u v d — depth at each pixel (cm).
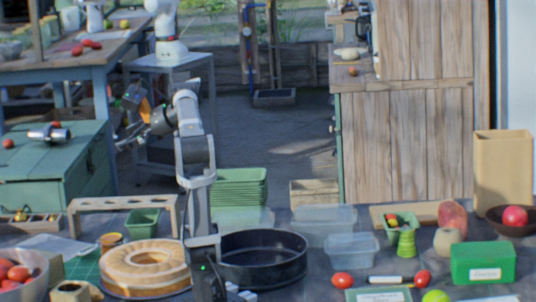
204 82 816.3
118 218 305.4
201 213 217.7
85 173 475.4
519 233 265.5
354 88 413.2
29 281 242.1
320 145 647.6
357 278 250.5
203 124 719.6
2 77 530.5
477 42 404.7
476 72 408.4
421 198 425.7
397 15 403.2
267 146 653.4
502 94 408.9
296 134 677.2
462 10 401.2
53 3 762.6
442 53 406.8
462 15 401.8
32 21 514.9
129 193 577.0
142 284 244.9
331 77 425.3
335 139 659.0
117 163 638.1
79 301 226.6
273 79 787.2
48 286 255.3
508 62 405.0
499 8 398.5
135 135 247.3
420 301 234.8
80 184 465.0
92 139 486.9
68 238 290.8
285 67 809.4
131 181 599.1
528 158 278.8
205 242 224.0
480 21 402.1
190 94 230.8
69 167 441.8
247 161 623.7
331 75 429.2
